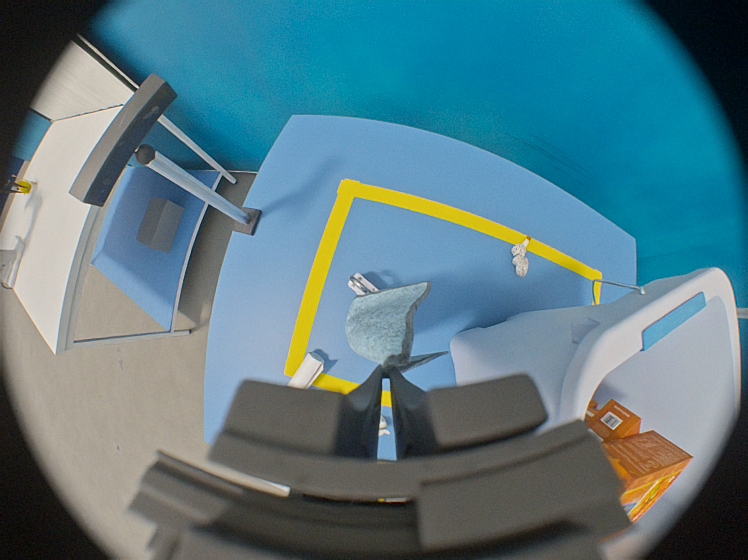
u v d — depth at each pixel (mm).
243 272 430
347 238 431
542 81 299
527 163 613
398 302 233
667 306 73
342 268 425
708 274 73
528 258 417
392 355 115
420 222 430
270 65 440
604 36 158
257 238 437
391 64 414
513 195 433
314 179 448
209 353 413
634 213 483
